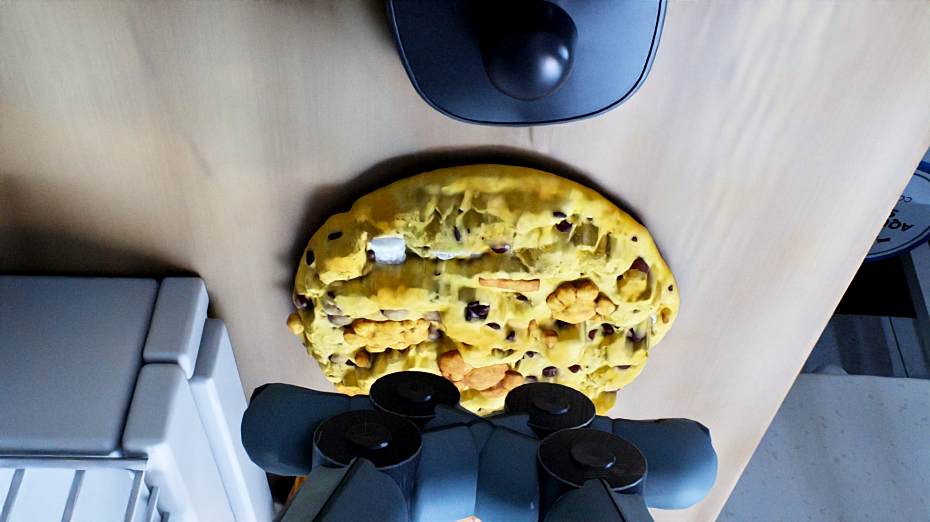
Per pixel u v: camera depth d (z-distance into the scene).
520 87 0.193
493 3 0.191
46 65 0.216
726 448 0.331
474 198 0.232
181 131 0.229
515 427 0.173
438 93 0.208
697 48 0.209
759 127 0.225
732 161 0.233
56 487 0.343
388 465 0.159
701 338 0.285
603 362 0.271
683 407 0.313
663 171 0.236
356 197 0.244
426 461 0.165
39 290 0.264
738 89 0.217
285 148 0.233
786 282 0.266
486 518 0.170
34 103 0.224
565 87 0.206
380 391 0.180
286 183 0.241
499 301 0.250
